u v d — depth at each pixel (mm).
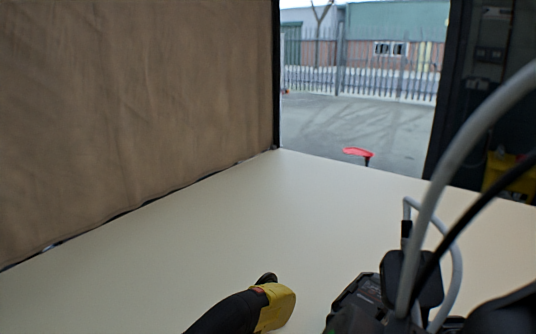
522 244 565
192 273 513
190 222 668
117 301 447
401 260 237
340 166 985
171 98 742
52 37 484
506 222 647
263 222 667
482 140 1823
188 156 827
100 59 574
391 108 6695
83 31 534
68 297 447
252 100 1012
